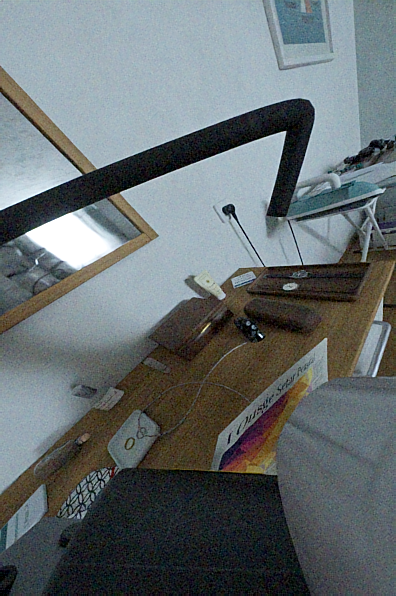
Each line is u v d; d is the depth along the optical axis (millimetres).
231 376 356
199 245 600
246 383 331
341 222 1441
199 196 571
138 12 398
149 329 534
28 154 320
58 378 410
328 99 996
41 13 312
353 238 1713
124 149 422
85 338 432
